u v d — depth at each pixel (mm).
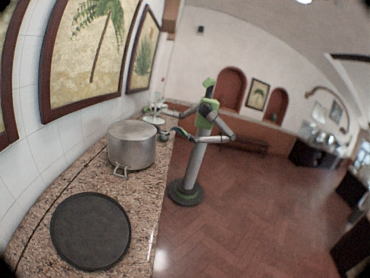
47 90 280
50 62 243
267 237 1086
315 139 3208
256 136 3405
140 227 389
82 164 582
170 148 1018
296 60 2419
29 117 228
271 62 2544
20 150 187
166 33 1694
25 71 147
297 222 1243
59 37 231
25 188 189
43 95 266
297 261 613
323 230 909
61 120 438
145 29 1038
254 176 2401
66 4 141
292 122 3217
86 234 267
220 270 733
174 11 1302
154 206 503
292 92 2835
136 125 760
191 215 1380
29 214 160
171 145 1068
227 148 3445
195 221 1305
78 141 610
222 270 732
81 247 211
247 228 1247
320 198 1737
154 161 814
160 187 621
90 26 372
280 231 1145
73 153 568
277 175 2558
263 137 3420
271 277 540
